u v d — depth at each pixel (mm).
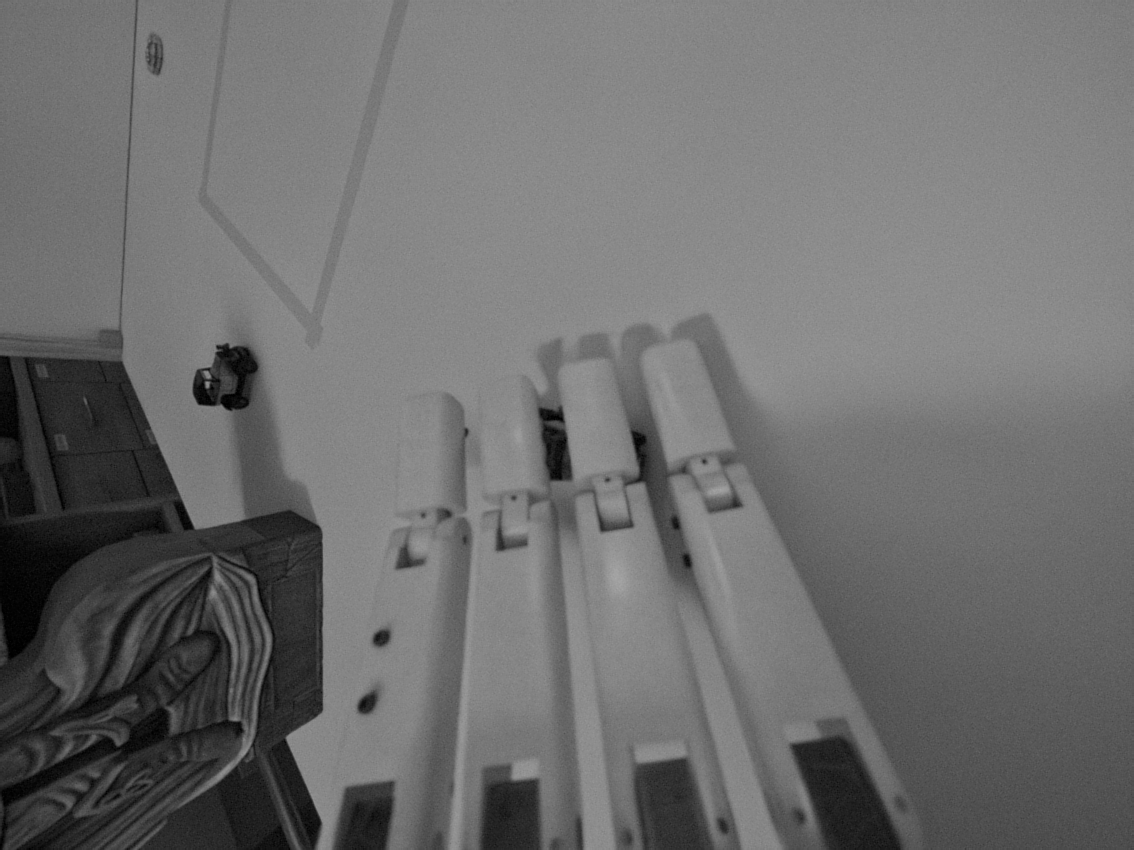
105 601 181
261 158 266
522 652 58
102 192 445
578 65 134
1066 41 77
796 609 55
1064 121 78
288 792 636
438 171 174
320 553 259
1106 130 75
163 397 440
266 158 262
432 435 84
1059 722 84
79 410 1273
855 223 96
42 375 1297
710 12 110
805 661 51
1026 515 84
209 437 366
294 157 242
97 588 179
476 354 170
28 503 1158
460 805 200
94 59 389
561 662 59
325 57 216
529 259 151
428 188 179
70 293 476
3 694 171
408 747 53
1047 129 79
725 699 123
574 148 137
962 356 88
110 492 1106
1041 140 79
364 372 218
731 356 114
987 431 87
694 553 65
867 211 95
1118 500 78
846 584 103
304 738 300
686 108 116
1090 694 81
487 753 51
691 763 50
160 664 205
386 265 200
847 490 101
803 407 105
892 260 93
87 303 492
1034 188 80
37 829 177
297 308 254
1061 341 80
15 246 426
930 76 87
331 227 225
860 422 99
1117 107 74
